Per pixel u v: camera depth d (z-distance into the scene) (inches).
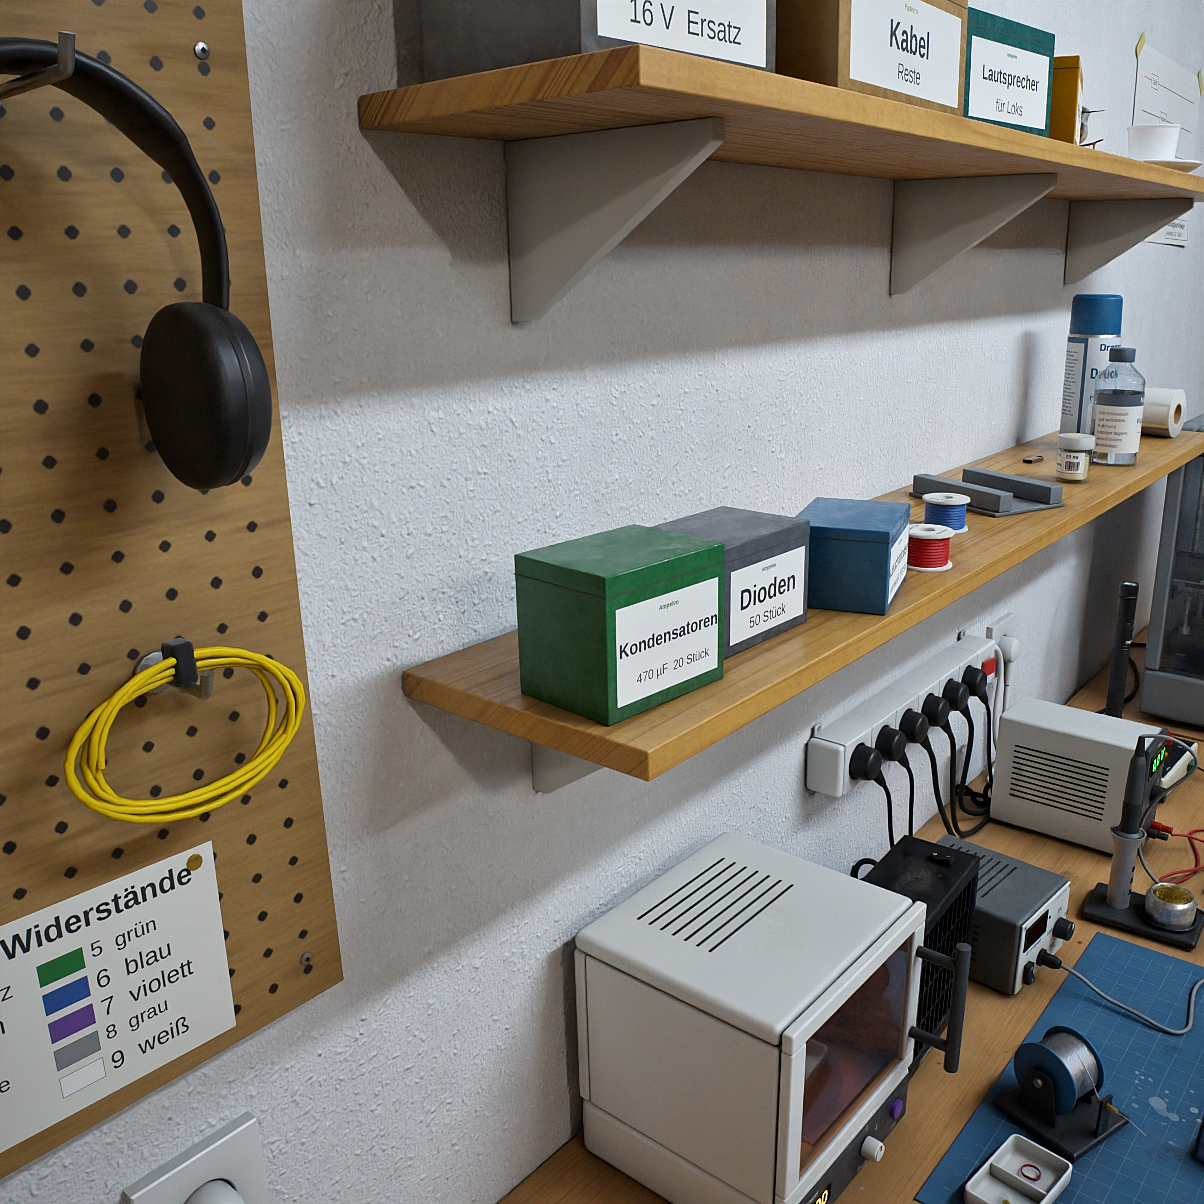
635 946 32.87
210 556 22.01
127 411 20.13
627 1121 34.22
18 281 18.21
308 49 22.45
